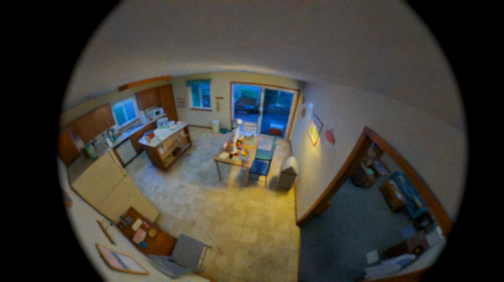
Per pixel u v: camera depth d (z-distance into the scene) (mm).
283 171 2306
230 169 3025
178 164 2857
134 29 65
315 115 2079
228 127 4697
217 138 4245
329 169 1306
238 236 1682
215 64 1005
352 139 939
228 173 2898
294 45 281
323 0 61
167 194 2037
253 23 164
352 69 338
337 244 1558
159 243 826
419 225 1149
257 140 2996
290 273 1196
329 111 1516
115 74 273
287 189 2611
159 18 75
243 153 2434
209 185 2498
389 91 352
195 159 3143
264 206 2258
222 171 2925
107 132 1583
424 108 196
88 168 380
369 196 2525
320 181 1481
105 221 442
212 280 930
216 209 2048
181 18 102
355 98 906
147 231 809
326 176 1345
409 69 93
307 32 171
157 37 141
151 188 2017
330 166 1296
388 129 512
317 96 2087
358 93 851
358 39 119
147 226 851
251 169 2509
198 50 371
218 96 3961
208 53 458
